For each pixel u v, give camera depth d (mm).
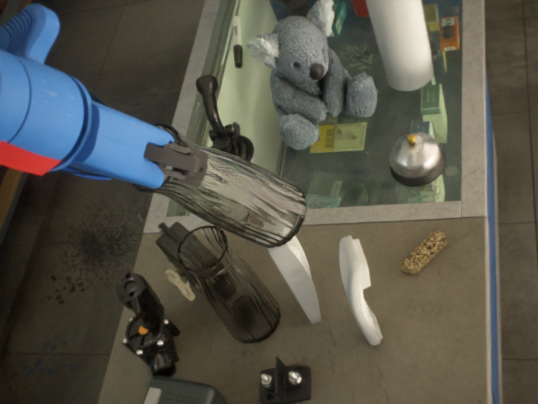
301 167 1776
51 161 535
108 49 3097
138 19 3148
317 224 1153
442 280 1036
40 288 2490
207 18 1514
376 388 980
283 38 1143
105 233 2537
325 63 1166
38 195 2741
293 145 1221
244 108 1577
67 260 2521
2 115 475
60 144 527
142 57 3000
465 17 1298
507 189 2156
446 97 1759
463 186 1110
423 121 1586
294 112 1233
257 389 1031
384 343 1011
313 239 1139
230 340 1086
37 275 2526
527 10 2509
